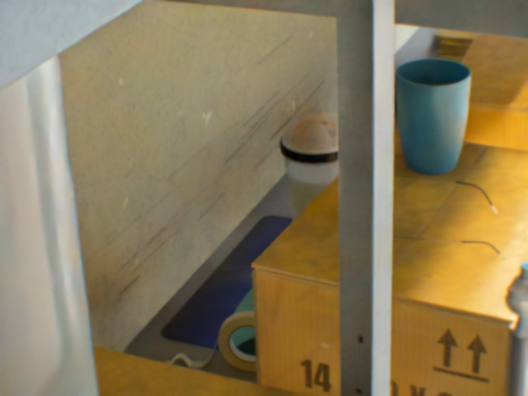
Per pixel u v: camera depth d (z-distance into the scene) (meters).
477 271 1.199
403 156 1.438
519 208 1.312
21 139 0.673
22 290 0.707
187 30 1.641
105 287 1.536
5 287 0.701
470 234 1.265
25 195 0.687
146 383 0.882
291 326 1.241
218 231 1.836
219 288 1.612
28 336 0.721
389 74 0.726
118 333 1.586
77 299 0.749
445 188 1.361
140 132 1.562
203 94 1.717
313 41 2.088
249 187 1.922
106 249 1.524
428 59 1.399
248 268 1.656
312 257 1.236
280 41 1.951
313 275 1.205
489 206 1.319
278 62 1.956
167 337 1.513
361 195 0.778
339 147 0.769
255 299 1.247
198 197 1.753
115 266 1.552
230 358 1.441
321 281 1.199
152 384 0.881
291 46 1.998
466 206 1.321
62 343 0.741
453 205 1.324
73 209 0.735
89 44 1.413
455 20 0.821
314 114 2.145
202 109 1.722
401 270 1.207
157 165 1.620
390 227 0.776
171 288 1.715
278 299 1.233
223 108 1.787
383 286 0.782
